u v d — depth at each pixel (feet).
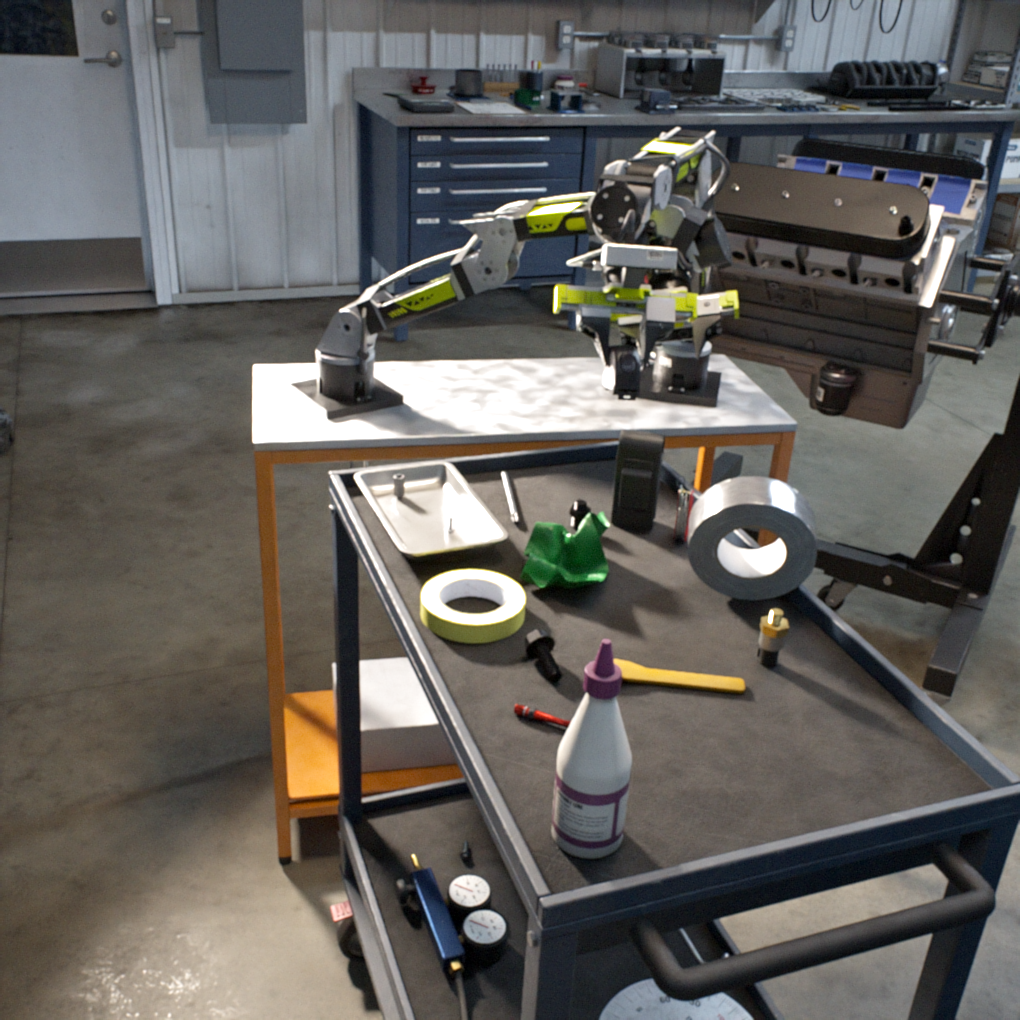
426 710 6.957
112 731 7.917
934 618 9.780
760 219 7.794
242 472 11.712
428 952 5.241
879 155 8.908
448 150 14.615
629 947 5.323
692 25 17.510
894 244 7.439
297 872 6.823
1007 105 18.161
